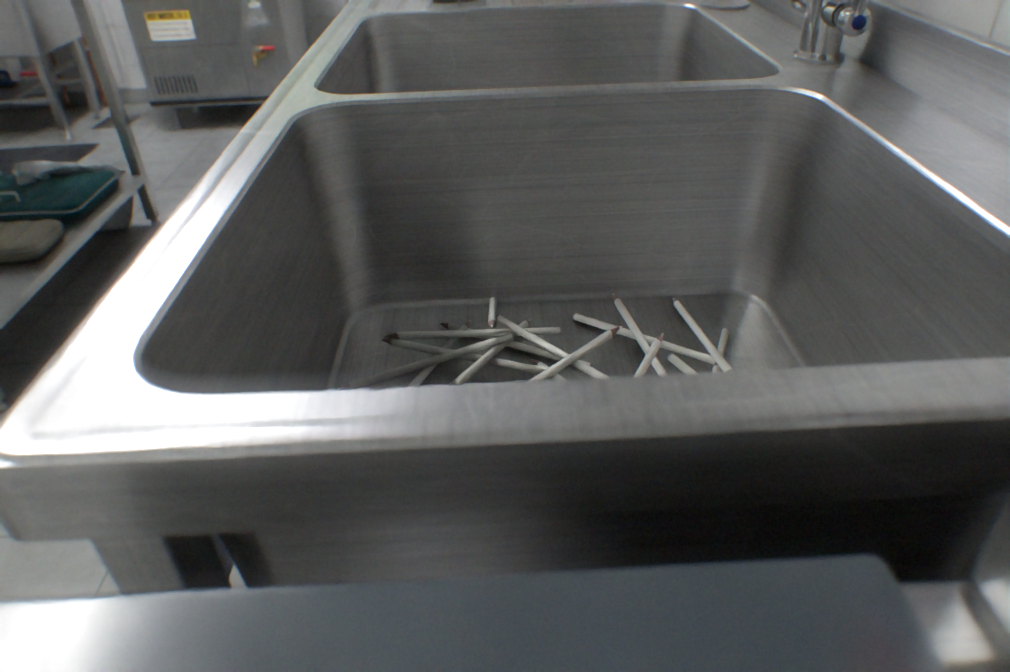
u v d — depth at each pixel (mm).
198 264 417
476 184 719
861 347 579
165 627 233
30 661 224
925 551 402
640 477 296
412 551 381
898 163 526
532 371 662
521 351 709
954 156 515
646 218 745
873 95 642
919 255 501
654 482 298
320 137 673
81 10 2149
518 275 774
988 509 384
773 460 294
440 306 784
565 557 390
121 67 3772
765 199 728
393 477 290
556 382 310
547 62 1087
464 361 698
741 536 386
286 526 304
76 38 3442
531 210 736
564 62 1088
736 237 759
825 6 705
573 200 732
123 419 297
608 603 260
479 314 768
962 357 457
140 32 3177
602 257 767
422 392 307
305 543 373
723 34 899
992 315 429
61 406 306
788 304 715
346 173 703
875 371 310
